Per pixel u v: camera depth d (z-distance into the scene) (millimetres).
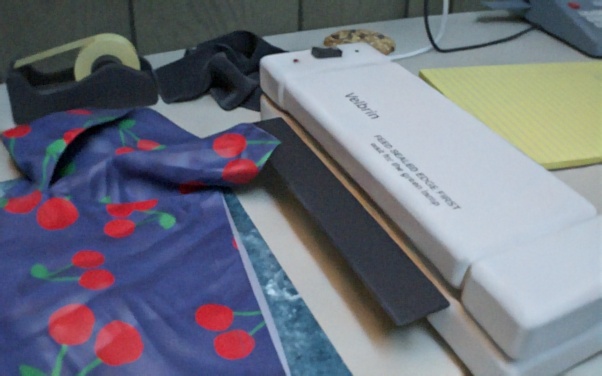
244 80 596
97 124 516
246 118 587
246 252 418
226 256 412
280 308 376
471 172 374
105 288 364
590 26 753
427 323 369
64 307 348
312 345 351
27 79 588
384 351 350
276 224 450
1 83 666
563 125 569
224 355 341
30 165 453
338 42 734
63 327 339
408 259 359
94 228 425
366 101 453
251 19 760
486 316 300
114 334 340
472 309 311
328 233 379
